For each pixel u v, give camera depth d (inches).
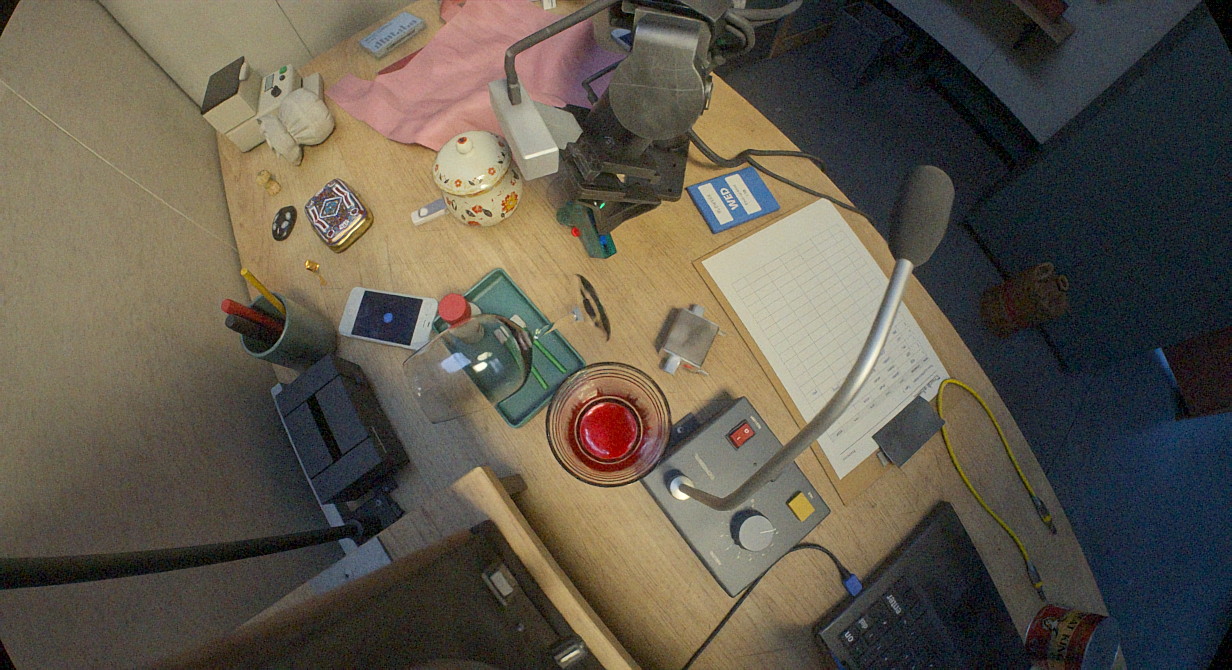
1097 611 13.29
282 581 10.40
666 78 8.42
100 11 10.36
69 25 7.95
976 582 13.86
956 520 14.74
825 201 19.60
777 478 14.35
